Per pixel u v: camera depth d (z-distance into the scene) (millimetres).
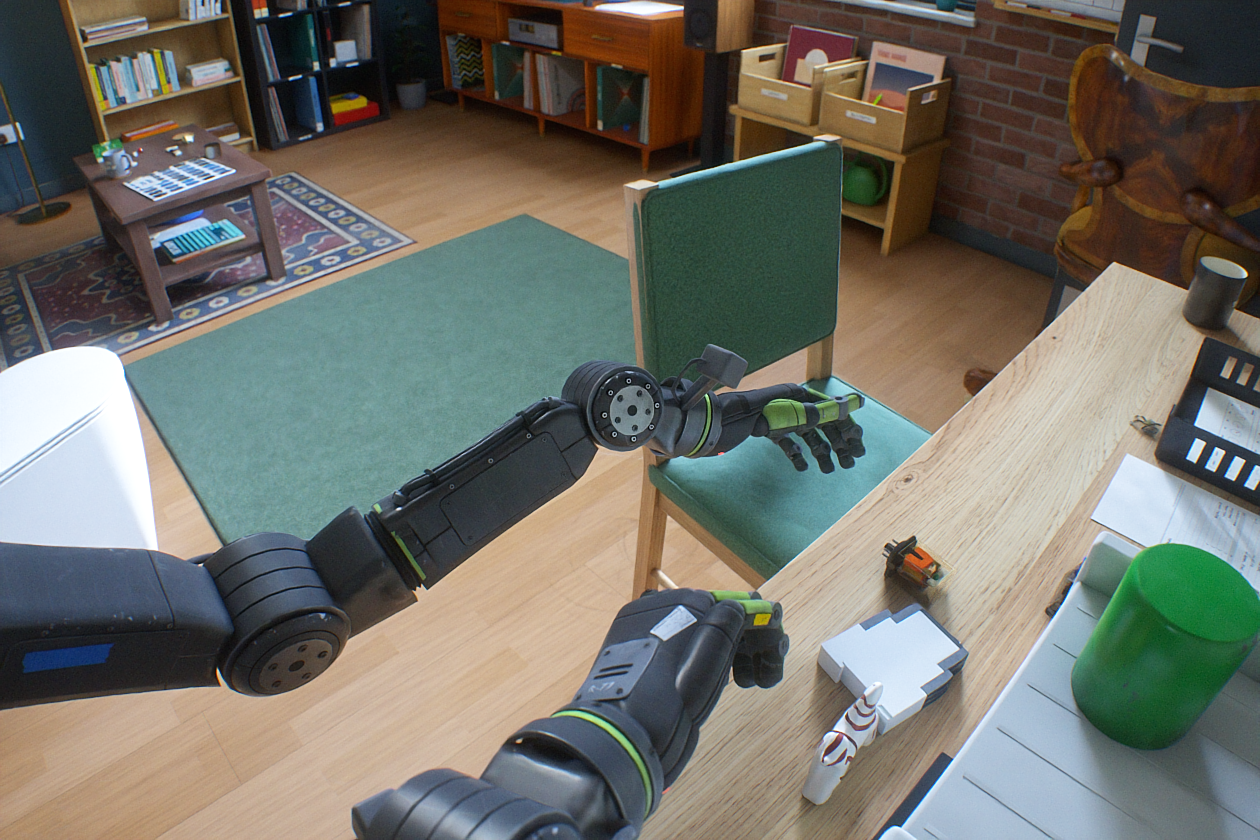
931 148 2869
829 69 2862
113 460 1500
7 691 346
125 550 417
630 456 2020
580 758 283
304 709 1388
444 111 4728
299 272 2883
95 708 1350
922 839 376
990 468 849
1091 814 379
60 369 1537
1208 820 370
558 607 1615
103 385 1490
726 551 1197
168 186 2514
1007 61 2683
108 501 1504
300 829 1192
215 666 450
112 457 1496
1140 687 389
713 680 340
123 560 410
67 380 1501
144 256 2438
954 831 378
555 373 2319
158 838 1154
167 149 2876
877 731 588
